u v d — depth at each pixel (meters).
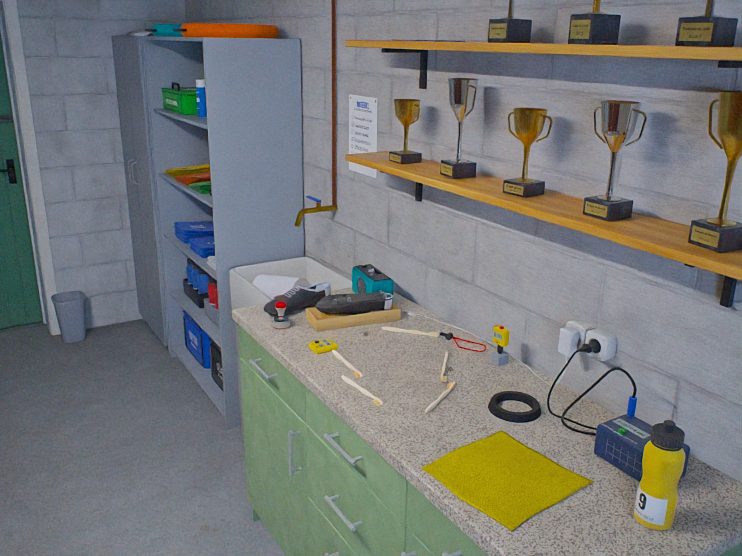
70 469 3.038
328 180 3.000
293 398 2.121
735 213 1.459
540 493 1.459
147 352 4.170
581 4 1.713
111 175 4.304
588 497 1.457
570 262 1.877
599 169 1.745
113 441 3.252
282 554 2.558
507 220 2.066
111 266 4.462
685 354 1.616
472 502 1.425
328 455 1.963
